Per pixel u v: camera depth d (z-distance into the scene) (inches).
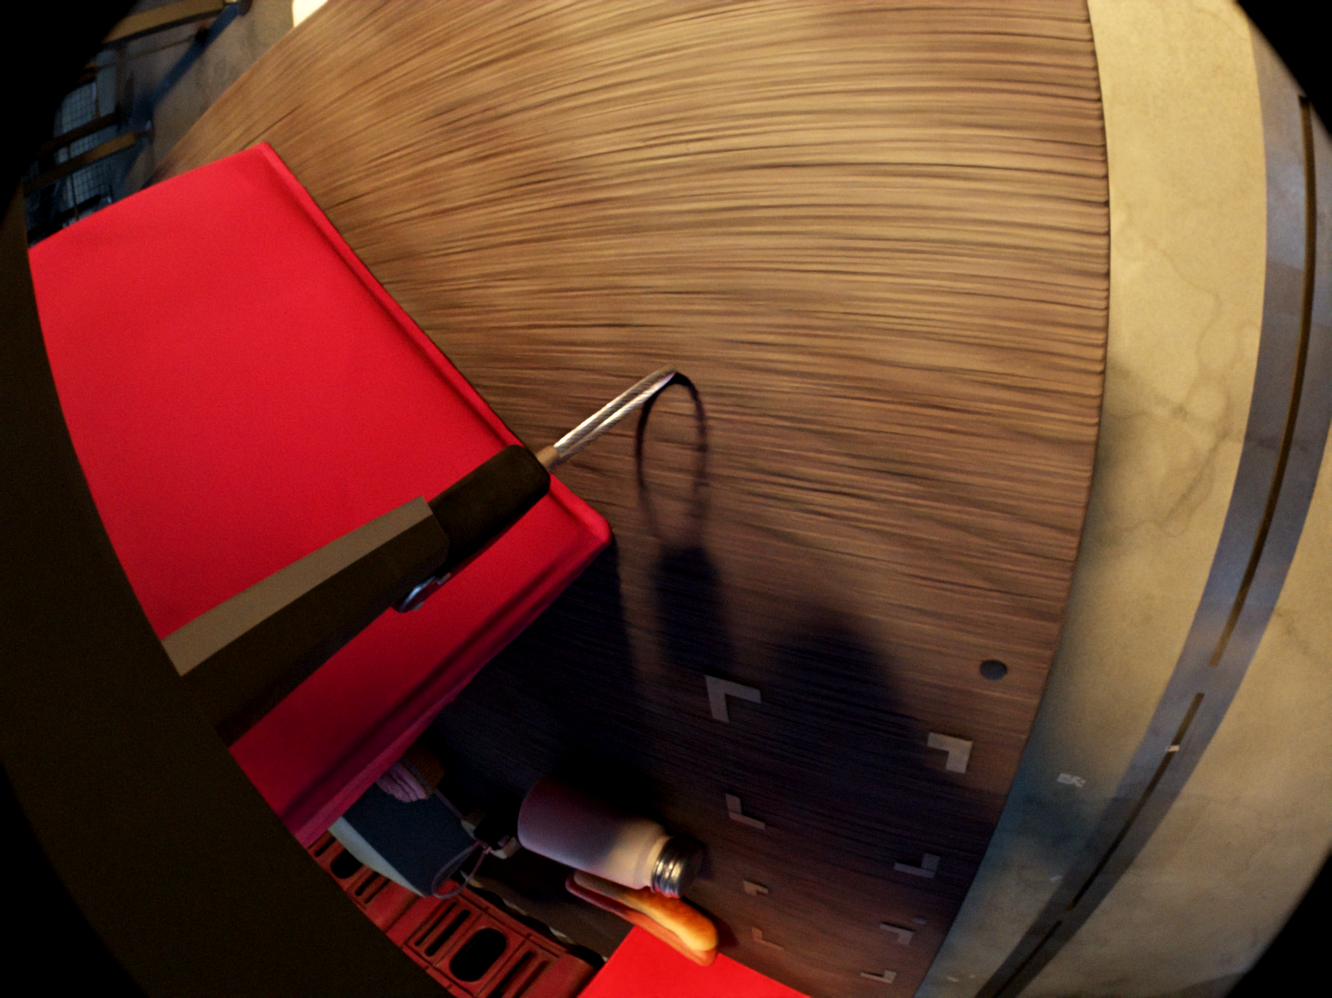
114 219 7.37
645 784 14.18
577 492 10.21
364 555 2.70
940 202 5.56
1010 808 44.17
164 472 6.55
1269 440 22.99
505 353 9.51
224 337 7.89
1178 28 16.30
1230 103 16.76
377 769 12.09
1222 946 38.16
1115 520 30.13
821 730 10.18
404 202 9.01
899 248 6.02
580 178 7.38
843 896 12.84
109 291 6.83
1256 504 24.72
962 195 5.41
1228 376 23.19
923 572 7.76
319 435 8.10
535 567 9.08
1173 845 36.96
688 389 8.20
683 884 13.50
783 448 7.93
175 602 5.97
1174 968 43.32
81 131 63.26
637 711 12.62
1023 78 4.48
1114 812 38.85
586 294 8.24
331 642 2.24
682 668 11.14
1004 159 5.01
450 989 27.76
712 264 7.16
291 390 8.15
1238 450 24.33
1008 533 6.90
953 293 5.96
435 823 23.55
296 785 5.90
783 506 8.36
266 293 8.64
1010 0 4.09
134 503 6.13
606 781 15.14
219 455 7.12
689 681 11.23
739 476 8.48
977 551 7.23
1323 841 27.49
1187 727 32.65
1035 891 47.73
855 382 7.02
